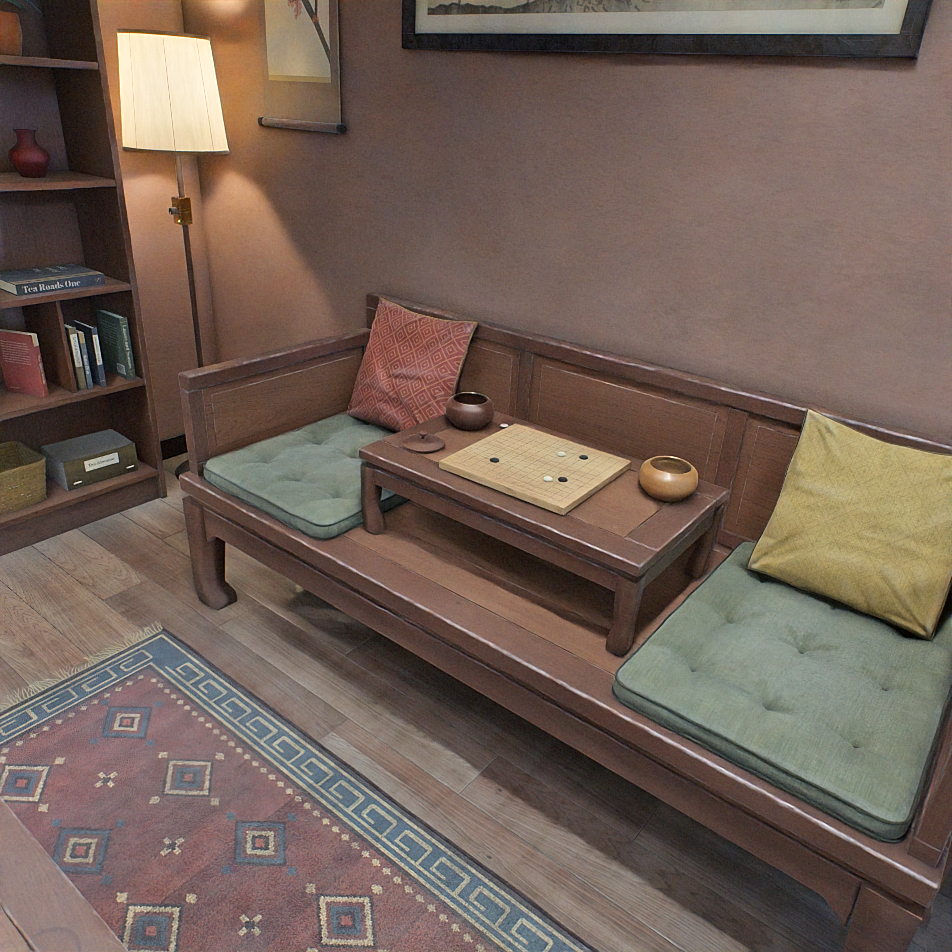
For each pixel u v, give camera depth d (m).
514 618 1.600
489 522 1.604
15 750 1.744
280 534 1.870
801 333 1.707
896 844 1.147
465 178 2.134
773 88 1.586
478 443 1.792
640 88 1.755
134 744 1.779
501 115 2.000
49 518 2.535
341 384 2.429
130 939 1.375
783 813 1.209
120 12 2.490
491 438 1.823
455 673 1.635
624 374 1.939
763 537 1.681
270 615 2.252
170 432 3.129
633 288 1.925
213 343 3.158
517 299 2.155
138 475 2.744
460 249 2.223
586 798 1.719
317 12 2.257
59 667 2.004
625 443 2.015
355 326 2.606
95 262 2.587
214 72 2.461
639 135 1.791
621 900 1.502
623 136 1.816
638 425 1.973
